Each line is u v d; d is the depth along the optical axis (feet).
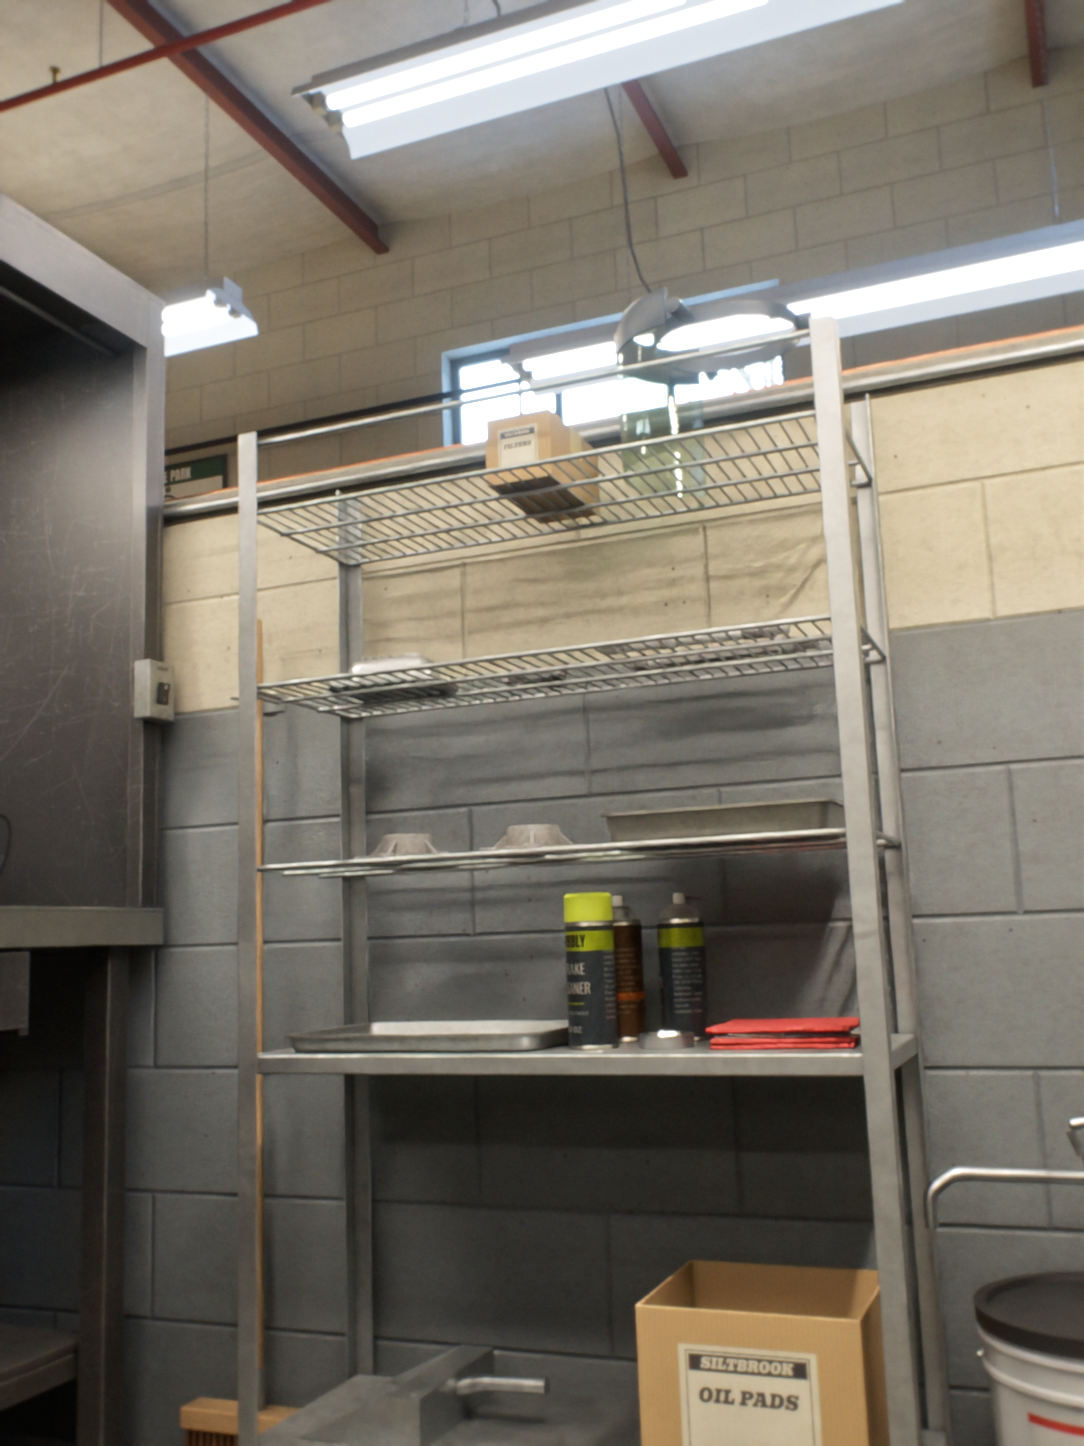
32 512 8.198
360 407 20.968
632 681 6.707
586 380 5.864
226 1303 7.104
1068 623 5.958
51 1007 7.806
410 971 6.957
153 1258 7.313
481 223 20.579
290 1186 7.053
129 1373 7.272
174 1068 7.427
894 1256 4.863
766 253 18.726
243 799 6.202
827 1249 5.987
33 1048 7.815
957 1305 5.754
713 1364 5.165
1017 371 6.199
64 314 8.093
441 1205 6.716
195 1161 7.295
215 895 7.479
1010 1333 4.817
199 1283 7.183
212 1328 7.116
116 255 21.809
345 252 21.482
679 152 19.454
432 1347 6.633
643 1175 6.348
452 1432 5.817
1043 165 17.423
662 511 6.769
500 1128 6.652
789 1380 5.051
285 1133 7.107
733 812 5.434
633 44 11.942
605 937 5.699
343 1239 6.896
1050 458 6.083
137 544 7.693
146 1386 7.221
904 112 18.239
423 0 16.080
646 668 6.341
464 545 7.051
